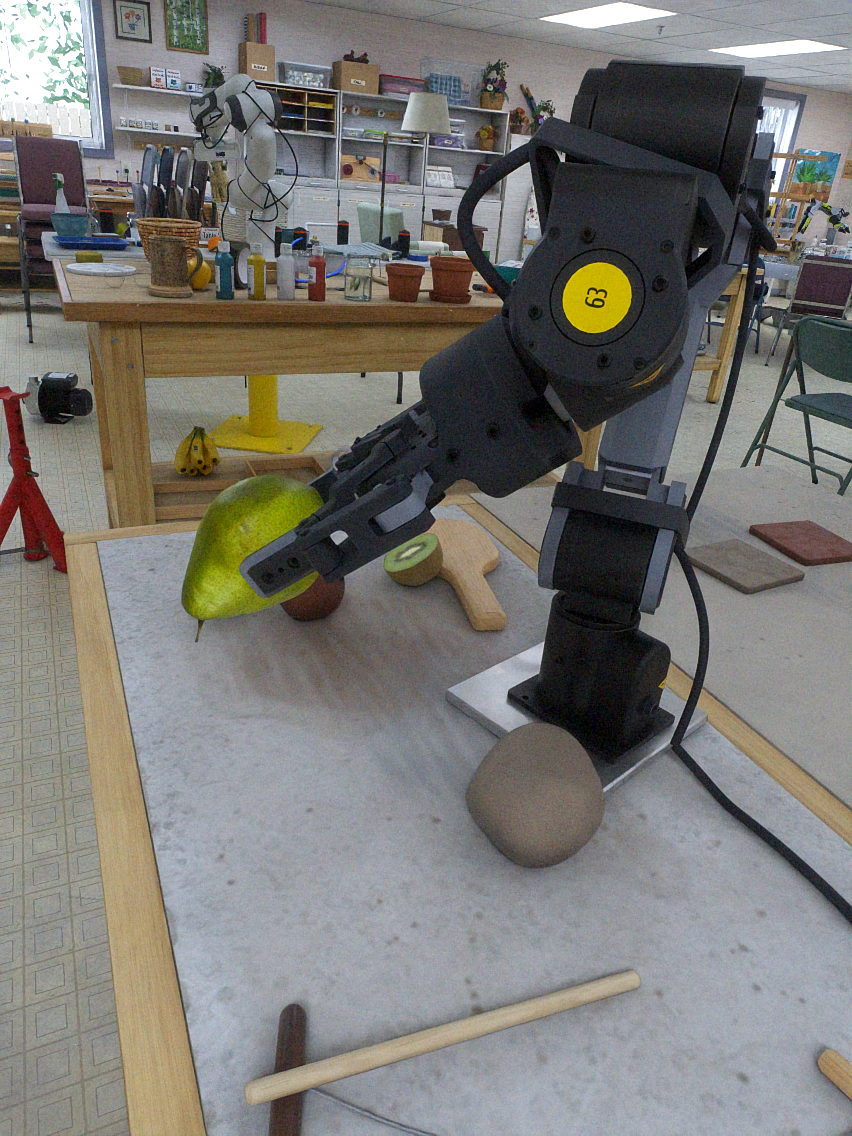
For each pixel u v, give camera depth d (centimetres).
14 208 587.7
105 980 124.9
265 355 197.4
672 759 57.2
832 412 311.0
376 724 57.9
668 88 30.7
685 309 26.7
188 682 60.6
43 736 173.7
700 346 482.8
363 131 737.4
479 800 45.7
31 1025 117.7
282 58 685.6
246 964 40.2
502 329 34.2
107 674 60.8
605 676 55.2
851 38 618.9
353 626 69.7
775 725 61.9
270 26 671.6
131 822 47.9
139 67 646.5
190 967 39.8
